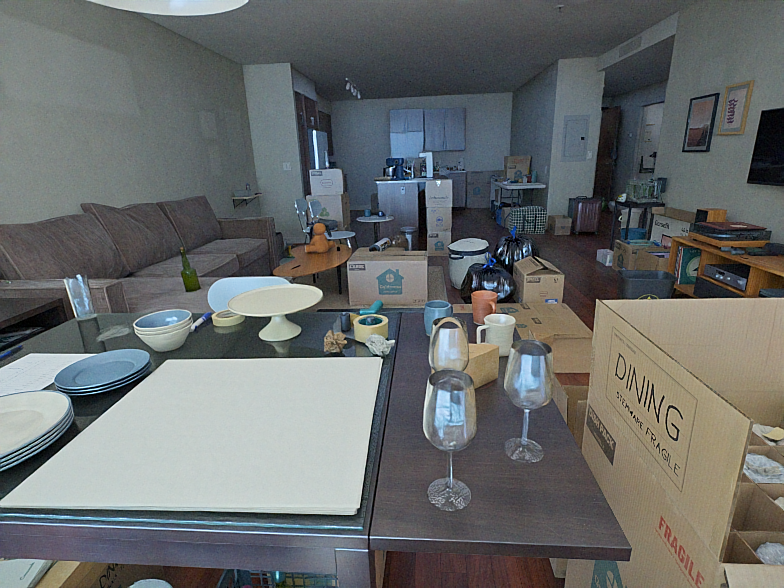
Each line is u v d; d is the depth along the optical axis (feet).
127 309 7.839
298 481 2.245
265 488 2.205
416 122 31.027
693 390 2.042
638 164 28.005
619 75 22.225
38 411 2.861
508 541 1.920
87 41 10.630
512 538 1.934
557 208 23.035
